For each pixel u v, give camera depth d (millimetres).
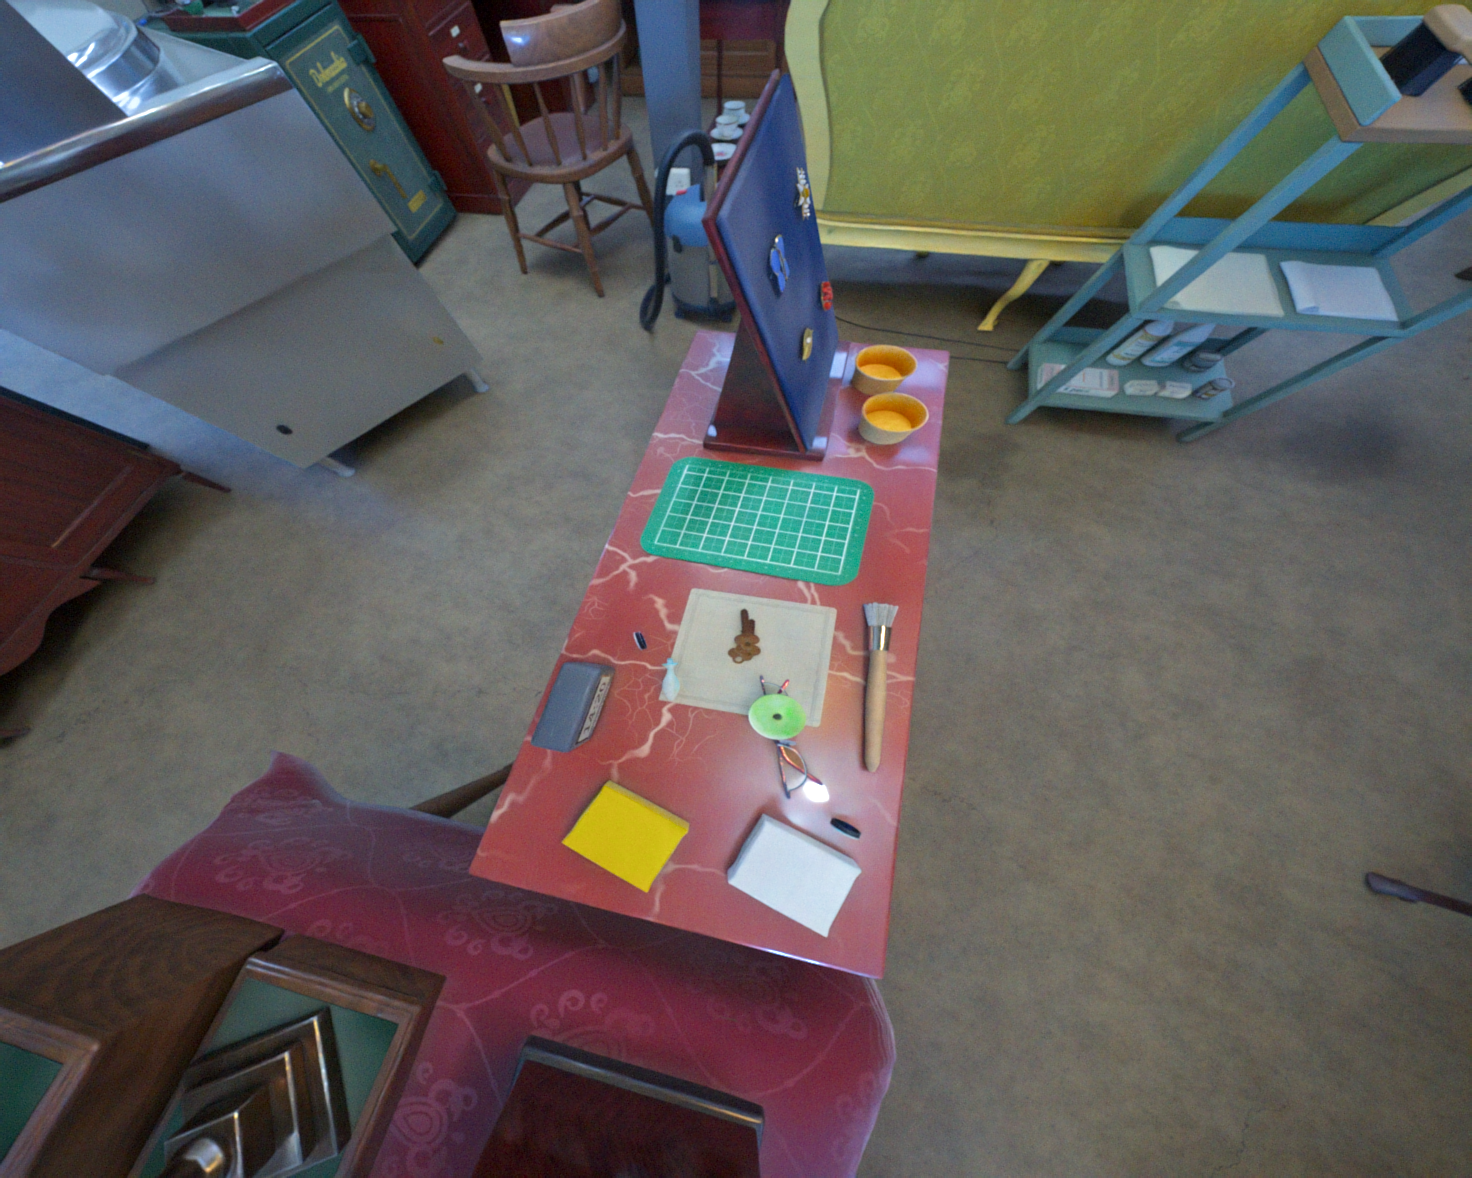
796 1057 315
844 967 308
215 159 755
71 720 1199
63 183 674
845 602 415
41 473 1082
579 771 368
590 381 1603
